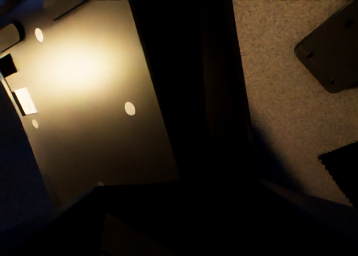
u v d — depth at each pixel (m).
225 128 0.073
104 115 0.088
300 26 0.255
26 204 0.322
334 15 0.237
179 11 0.069
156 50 0.071
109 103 0.085
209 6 0.064
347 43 0.243
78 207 0.088
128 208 0.105
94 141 0.098
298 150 0.324
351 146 0.302
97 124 0.093
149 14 0.069
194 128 0.079
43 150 0.125
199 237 0.089
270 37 0.268
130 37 0.069
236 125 0.071
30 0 0.087
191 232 0.090
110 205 0.112
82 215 0.091
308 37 0.251
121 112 0.083
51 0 0.078
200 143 0.080
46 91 0.102
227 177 0.078
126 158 0.092
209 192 0.084
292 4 0.248
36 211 0.328
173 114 0.077
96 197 0.106
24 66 0.103
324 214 0.062
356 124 0.288
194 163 0.083
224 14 0.064
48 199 0.347
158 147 0.081
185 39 0.071
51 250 0.070
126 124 0.084
